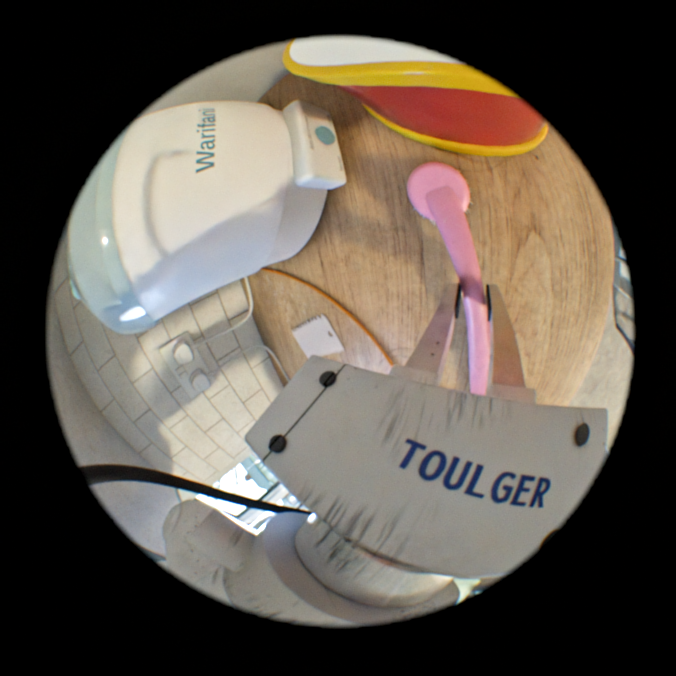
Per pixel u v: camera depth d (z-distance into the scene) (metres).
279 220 0.131
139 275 0.061
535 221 0.059
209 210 0.079
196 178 0.057
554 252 0.057
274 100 0.095
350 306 0.220
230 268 0.138
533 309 0.090
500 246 0.091
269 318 0.379
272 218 0.124
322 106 0.090
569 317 0.063
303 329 0.306
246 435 0.054
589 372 0.302
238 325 0.381
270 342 0.441
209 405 0.367
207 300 0.341
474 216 0.094
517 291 0.096
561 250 0.051
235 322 0.407
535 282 0.081
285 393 0.065
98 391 0.112
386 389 0.050
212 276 0.127
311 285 0.240
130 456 0.135
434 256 0.132
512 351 0.056
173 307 0.121
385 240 0.152
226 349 0.397
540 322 0.088
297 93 0.080
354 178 0.134
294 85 0.069
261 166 0.084
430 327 0.090
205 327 0.347
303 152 0.093
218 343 0.378
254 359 0.465
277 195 0.111
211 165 0.058
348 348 0.260
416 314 0.170
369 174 0.124
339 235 0.179
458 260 0.091
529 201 0.055
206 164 0.056
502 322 0.069
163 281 0.083
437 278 0.140
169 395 0.280
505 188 0.064
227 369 0.404
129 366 0.196
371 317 0.208
